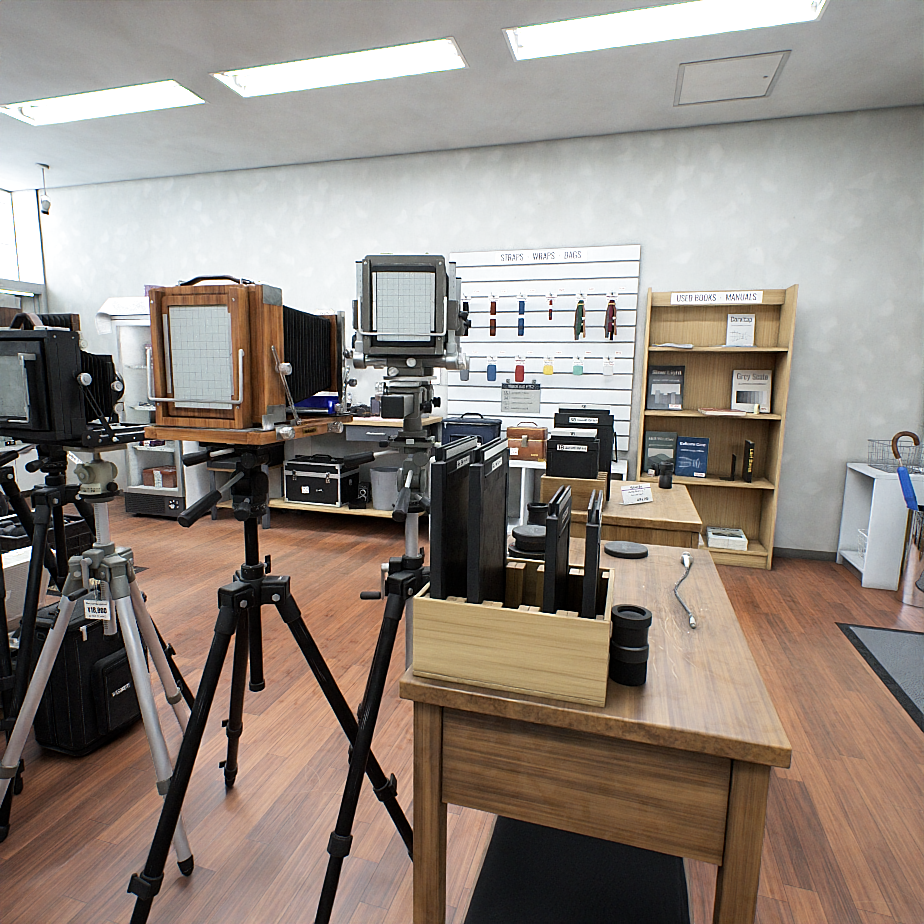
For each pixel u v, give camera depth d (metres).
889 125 3.237
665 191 3.599
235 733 1.471
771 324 3.528
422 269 1.077
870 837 1.458
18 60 2.857
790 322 3.254
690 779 0.569
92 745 1.721
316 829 1.458
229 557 3.537
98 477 1.343
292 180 4.285
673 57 2.744
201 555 3.567
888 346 3.385
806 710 2.008
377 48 2.698
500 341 3.995
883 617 2.795
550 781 0.611
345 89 3.104
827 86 2.997
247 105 3.310
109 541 1.393
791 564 3.560
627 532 1.363
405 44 2.662
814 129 3.338
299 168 4.256
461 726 0.632
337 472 4.039
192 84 3.074
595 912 0.888
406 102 3.244
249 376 1.007
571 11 2.405
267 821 1.481
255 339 1.002
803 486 3.614
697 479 3.553
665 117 3.386
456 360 1.108
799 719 1.955
